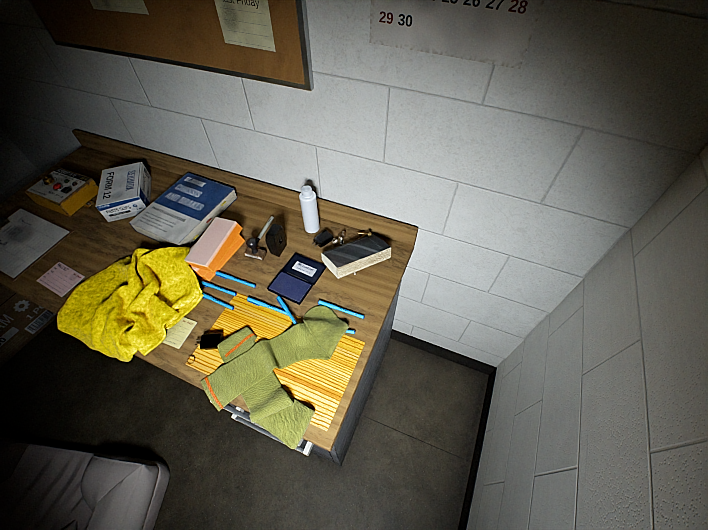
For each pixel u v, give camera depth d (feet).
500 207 2.811
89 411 4.855
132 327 2.767
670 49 1.648
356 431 4.713
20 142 5.538
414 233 3.319
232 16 2.380
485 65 2.060
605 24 1.684
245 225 3.655
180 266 3.141
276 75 2.619
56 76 3.793
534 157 2.376
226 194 3.749
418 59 2.188
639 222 2.385
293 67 2.511
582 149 2.202
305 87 2.608
